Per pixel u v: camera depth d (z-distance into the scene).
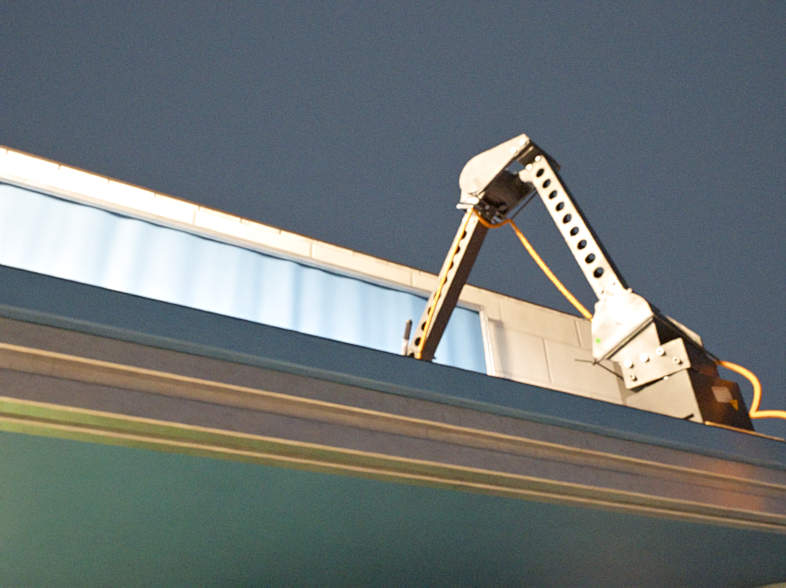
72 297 0.367
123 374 0.378
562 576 1.110
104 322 0.369
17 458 0.543
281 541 0.828
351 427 0.424
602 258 0.842
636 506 0.554
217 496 0.653
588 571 1.077
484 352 2.384
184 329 0.391
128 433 0.383
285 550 0.873
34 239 1.768
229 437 0.387
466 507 0.716
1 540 0.780
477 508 0.721
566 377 2.565
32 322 0.361
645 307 0.740
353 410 0.433
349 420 0.438
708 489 0.565
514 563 0.999
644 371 0.713
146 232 1.942
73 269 1.771
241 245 2.063
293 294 2.084
